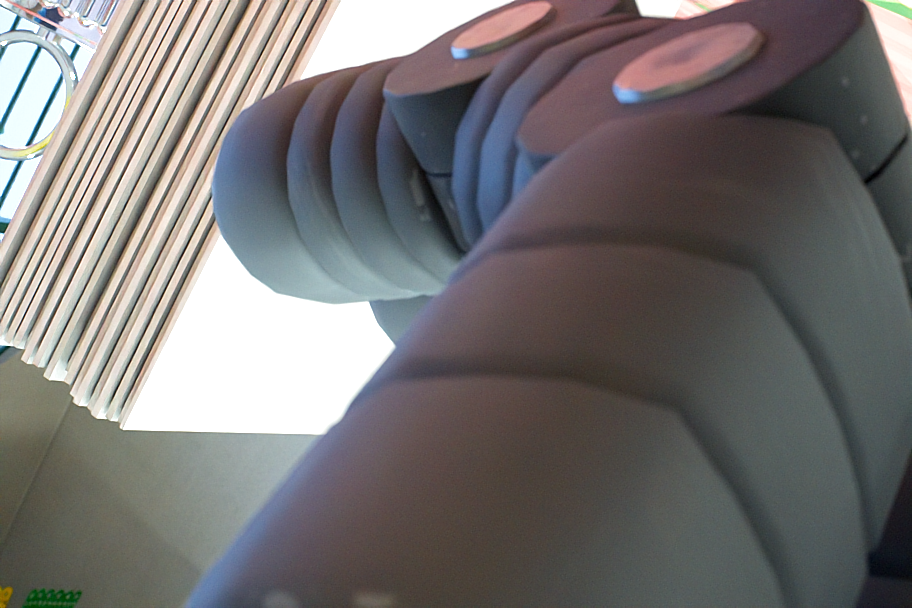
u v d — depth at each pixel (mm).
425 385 69
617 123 88
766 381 71
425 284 129
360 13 259
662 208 78
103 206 265
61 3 382
